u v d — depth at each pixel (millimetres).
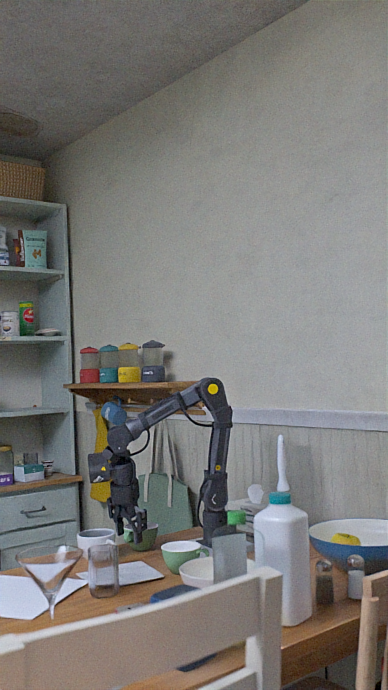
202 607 848
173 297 2485
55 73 2366
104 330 2872
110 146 2823
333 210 1894
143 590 1483
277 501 1281
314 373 1953
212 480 1751
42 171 3033
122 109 2716
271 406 2091
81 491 3039
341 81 1869
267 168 2098
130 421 1751
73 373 3090
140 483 2549
